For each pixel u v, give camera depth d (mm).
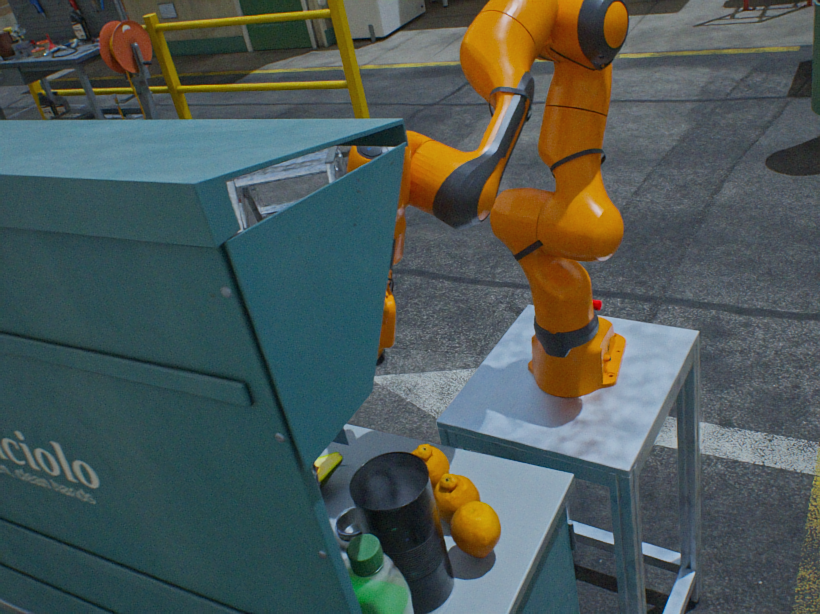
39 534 976
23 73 5643
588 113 1342
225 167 528
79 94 6400
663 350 1604
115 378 682
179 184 492
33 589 1118
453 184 1067
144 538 838
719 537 2201
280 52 8173
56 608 1116
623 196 4038
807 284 3113
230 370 594
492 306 3403
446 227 4120
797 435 2463
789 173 3910
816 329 2873
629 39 6278
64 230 578
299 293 587
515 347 1708
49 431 805
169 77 5814
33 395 776
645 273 3394
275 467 638
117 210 536
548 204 1375
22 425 828
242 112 6601
